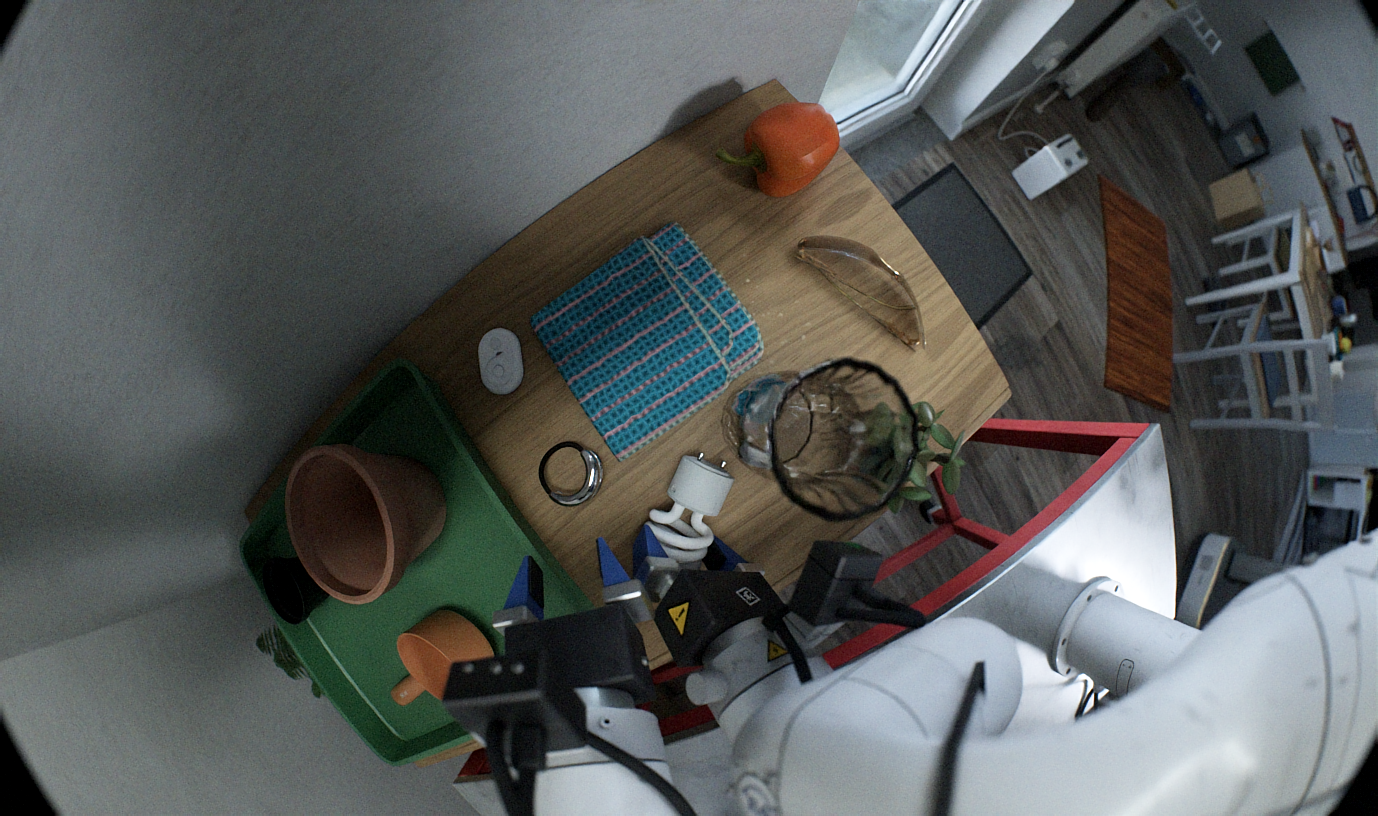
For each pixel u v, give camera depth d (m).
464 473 0.373
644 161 0.389
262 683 0.413
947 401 0.379
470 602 0.367
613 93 0.292
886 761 0.077
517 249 0.385
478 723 0.117
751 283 0.384
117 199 0.067
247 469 0.326
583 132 0.315
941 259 1.222
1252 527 1.171
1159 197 1.256
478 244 0.358
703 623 0.240
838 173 0.389
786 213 0.387
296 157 0.153
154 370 0.147
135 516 0.182
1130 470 0.336
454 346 0.381
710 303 0.376
